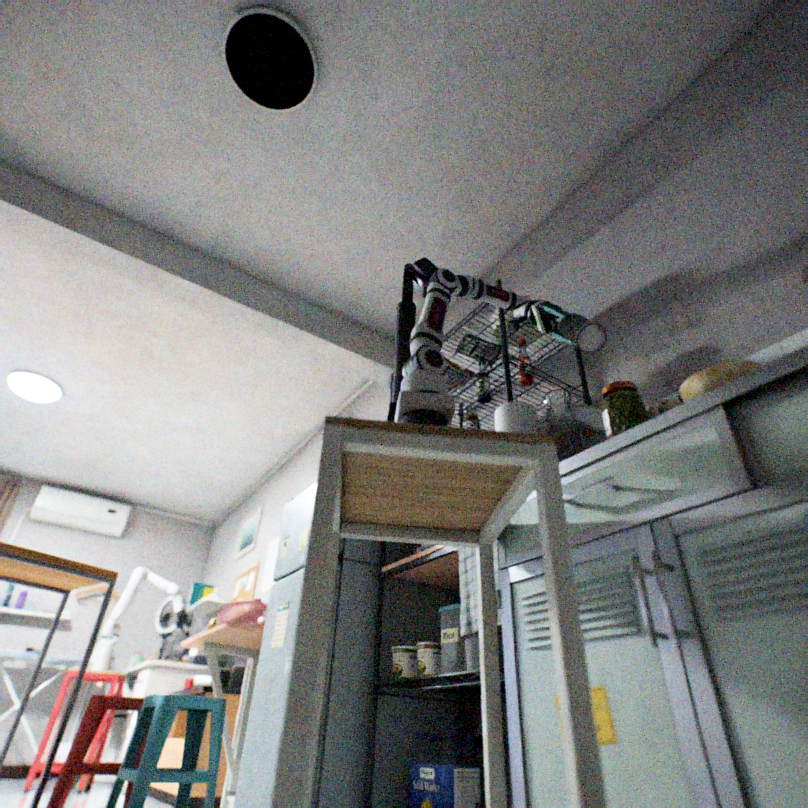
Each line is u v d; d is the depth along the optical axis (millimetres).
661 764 743
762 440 791
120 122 2095
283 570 2017
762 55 1661
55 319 3111
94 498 5164
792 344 1280
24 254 2697
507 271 2508
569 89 1922
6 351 3395
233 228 2507
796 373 775
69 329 3183
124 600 3887
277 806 561
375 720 1527
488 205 2345
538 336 1945
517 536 1132
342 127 2075
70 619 4784
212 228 2511
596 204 2108
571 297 2046
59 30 1835
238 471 4757
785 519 716
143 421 4076
